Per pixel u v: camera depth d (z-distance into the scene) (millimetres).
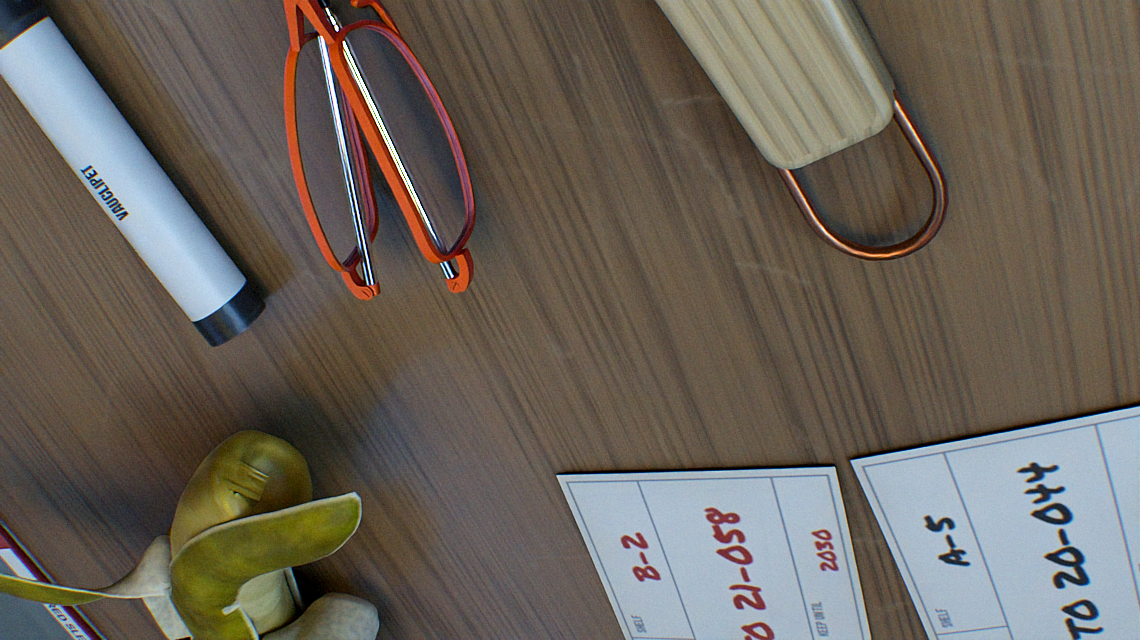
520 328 256
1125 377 216
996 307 216
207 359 295
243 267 271
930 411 236
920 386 233
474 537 306
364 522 317
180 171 258
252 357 289
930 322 223
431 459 292
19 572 395
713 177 218
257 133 245
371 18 219
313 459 307
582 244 237
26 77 233
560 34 209
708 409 254
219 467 258
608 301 244
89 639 409
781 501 262
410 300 261
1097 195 196
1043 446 230
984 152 198
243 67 235
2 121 266
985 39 186
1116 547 241
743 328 237
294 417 298
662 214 227
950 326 222
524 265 245
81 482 352
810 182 212
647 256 234
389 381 279
